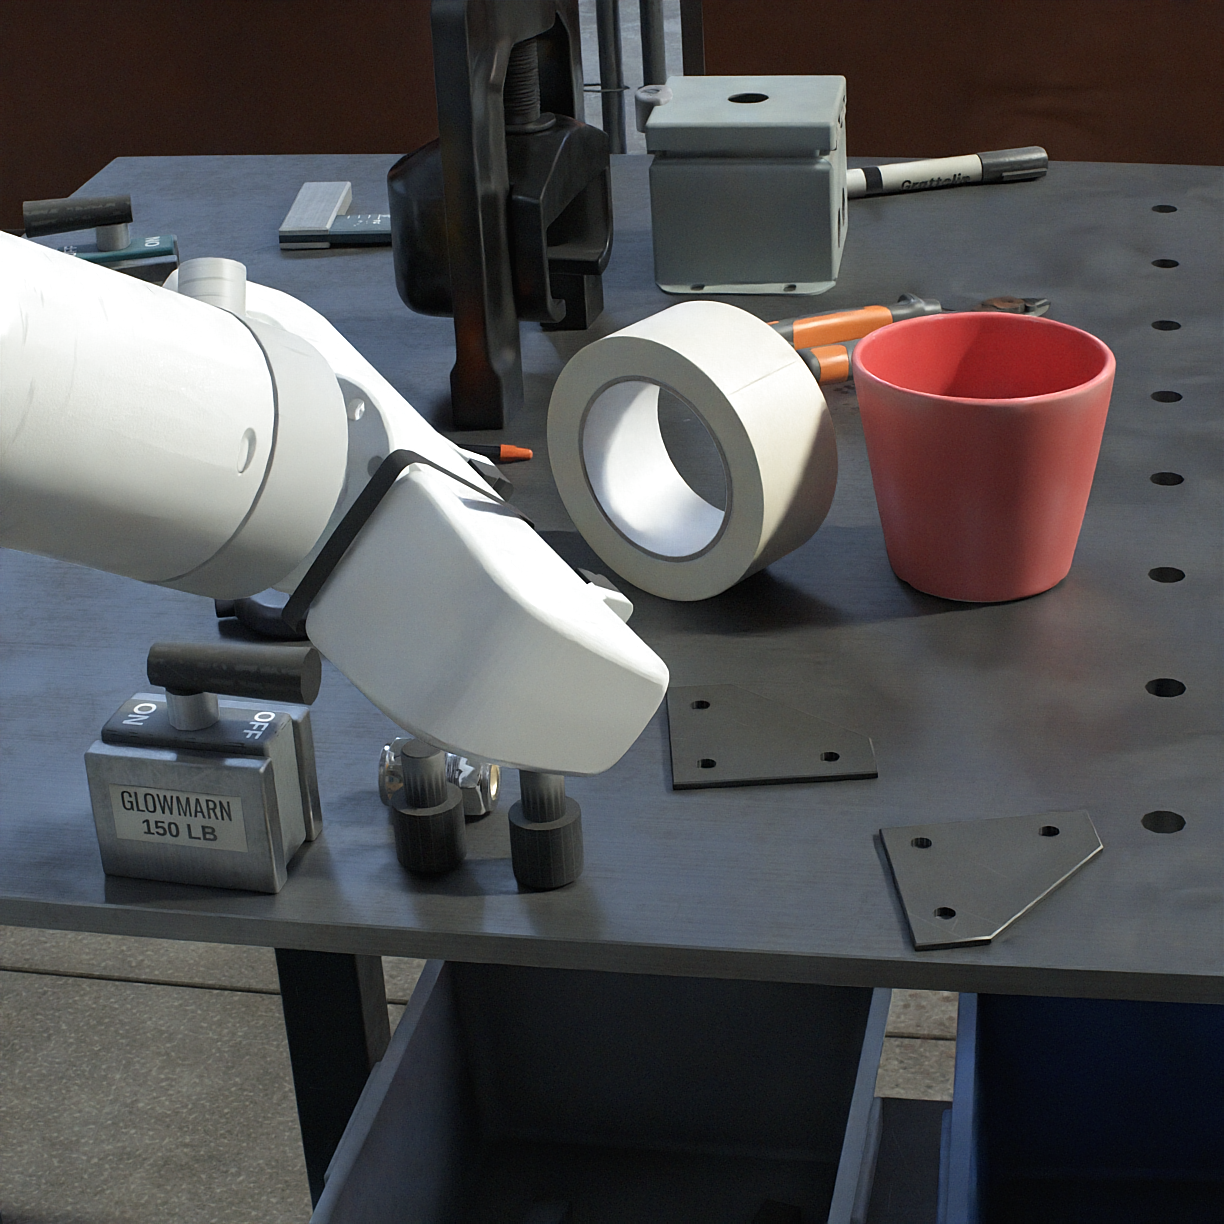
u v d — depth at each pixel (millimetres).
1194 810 927
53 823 961
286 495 674
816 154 1423
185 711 904
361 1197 1551
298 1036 1846
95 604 1128
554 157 1271
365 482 719
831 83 1478
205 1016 2342
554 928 883
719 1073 1760
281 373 675
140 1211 2092
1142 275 1439
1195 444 1223
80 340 614
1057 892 885
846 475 1210
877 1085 2199
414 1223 1649
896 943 863
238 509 665
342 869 923
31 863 936
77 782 988
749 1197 1734
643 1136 1791
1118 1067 1696
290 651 891
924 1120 1806
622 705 710
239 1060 2278
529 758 703
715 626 1078
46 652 1089
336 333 815
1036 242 1497
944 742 982
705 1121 1777
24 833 956
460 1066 1762
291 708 927
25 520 625
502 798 962
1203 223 1518
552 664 686
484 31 1217
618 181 1641
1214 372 1304
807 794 953
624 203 1599
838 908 884
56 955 2442
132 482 635
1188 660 1029
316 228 1545
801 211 1429
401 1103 1634
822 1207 1719
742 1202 1729
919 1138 1788
